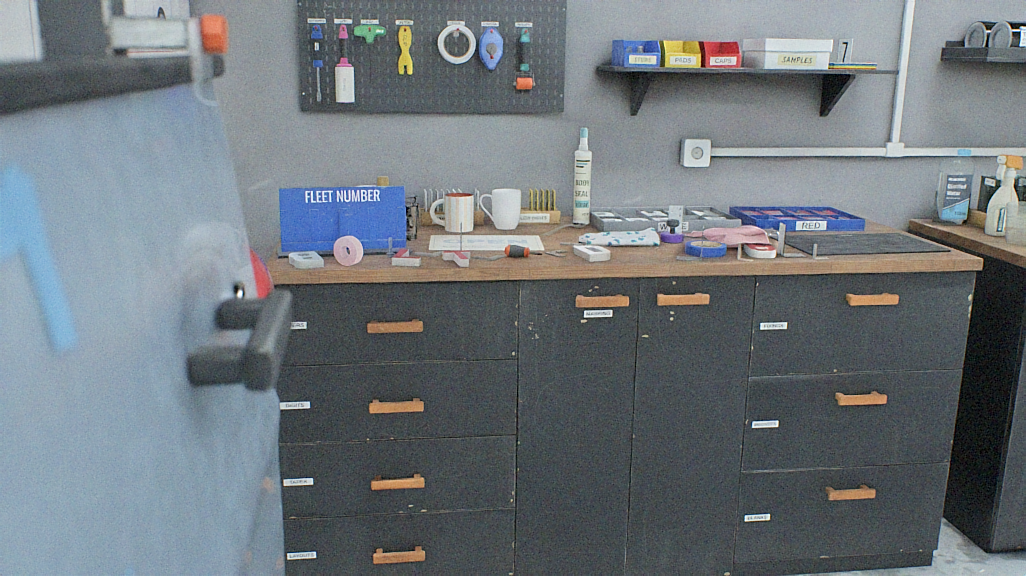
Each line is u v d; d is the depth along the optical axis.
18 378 0.277
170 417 0.433
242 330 0.647
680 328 2.373
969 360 2.815
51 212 0.327
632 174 2.967
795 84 2.969
